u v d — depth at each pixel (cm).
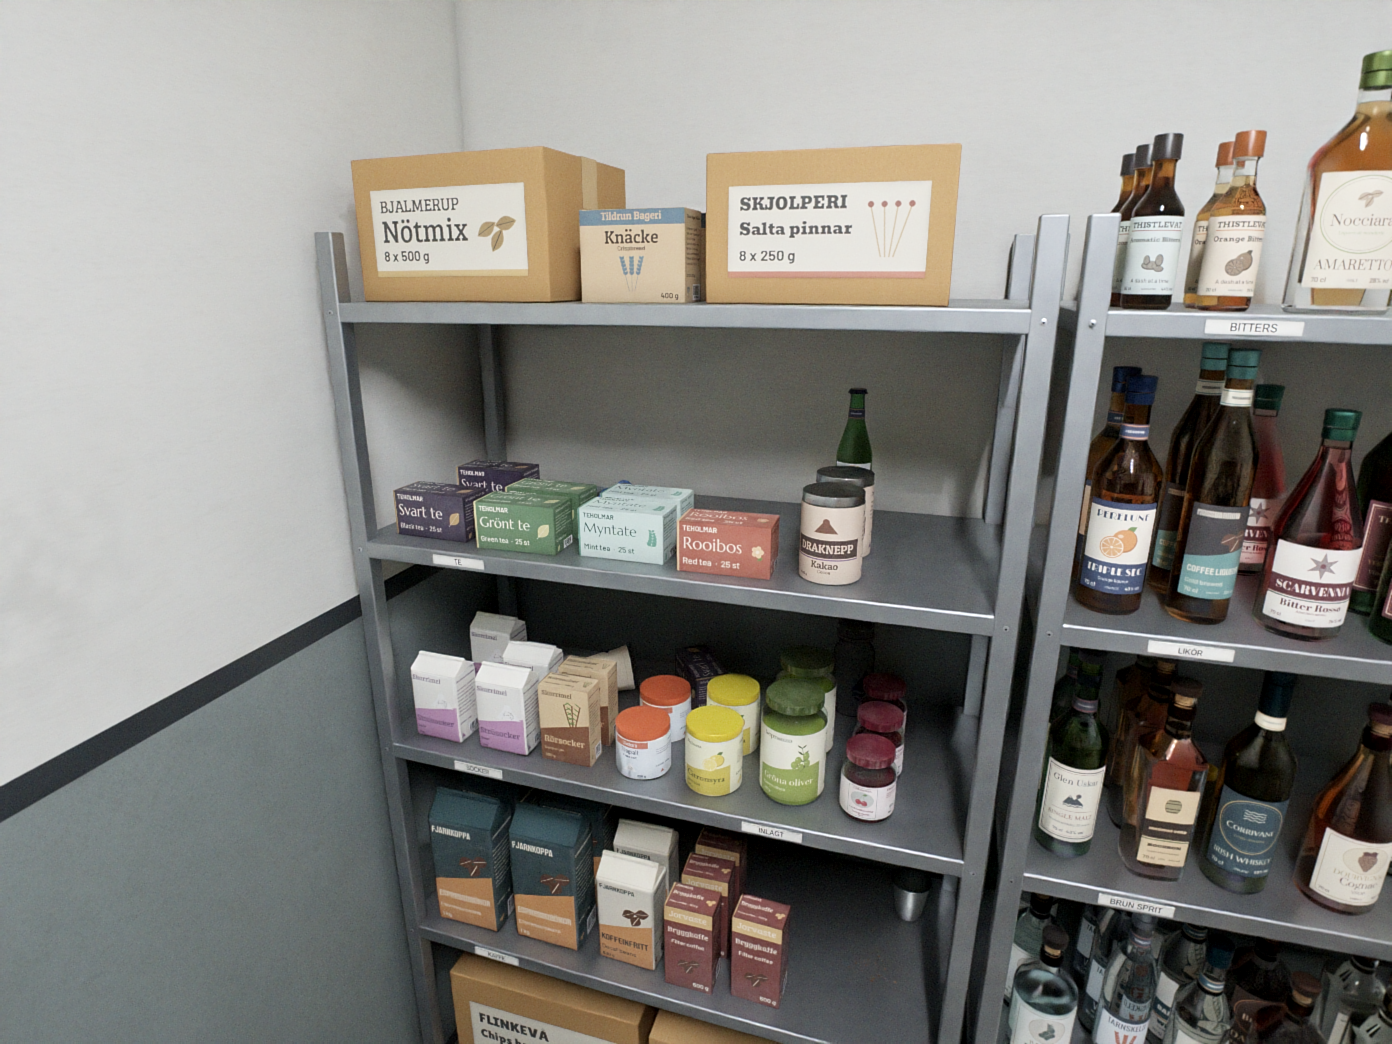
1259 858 99.0
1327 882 97.5
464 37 144.2
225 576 107.5
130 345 91.7
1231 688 133.5
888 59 123.8
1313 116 108.9
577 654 169.0
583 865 140.0
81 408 87.0
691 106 135.1
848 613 103.5
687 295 104.3
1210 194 115.4
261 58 104.9
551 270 107.4
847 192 92.7
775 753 117.9
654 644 167.4
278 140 109.0
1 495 79.9
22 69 77.7
